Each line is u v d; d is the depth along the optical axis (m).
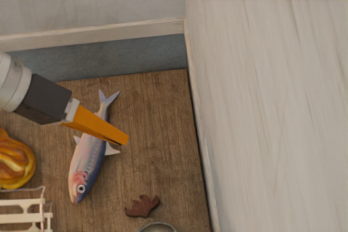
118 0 1.567
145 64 1.719
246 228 1.028
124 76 1.726
